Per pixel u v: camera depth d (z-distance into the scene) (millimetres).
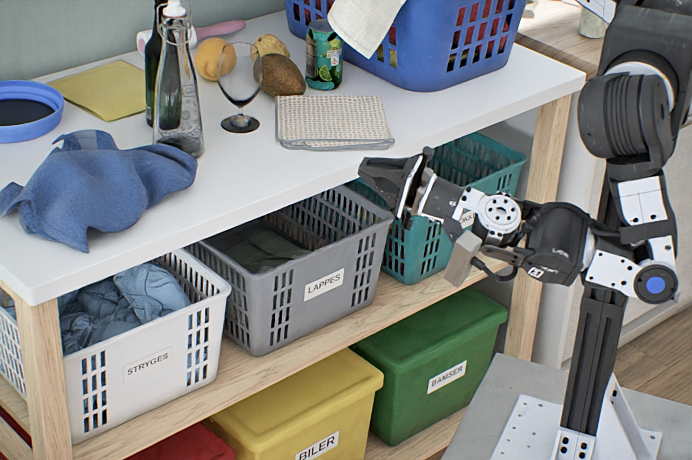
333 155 1973
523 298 2563
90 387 1865
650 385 2949
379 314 2254
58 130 2003
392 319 2253
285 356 2132
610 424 1915
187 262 2055
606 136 1492
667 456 2025
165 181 1794
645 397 2156
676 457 2024
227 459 2149
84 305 2153
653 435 2054
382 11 2041
